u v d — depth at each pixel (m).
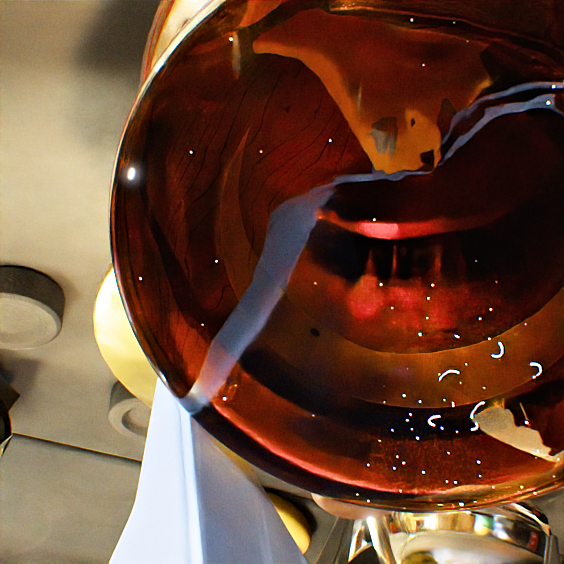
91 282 0.478
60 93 0.404
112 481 0.592
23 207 0.446
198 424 0.153
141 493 0.141
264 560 0.143
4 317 0.480
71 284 0.479
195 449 0.145
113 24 0.381
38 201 0.444
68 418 0.551
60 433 0.561
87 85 0.401
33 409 0.547
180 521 0.131
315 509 0.607
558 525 0.612
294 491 0.594
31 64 0.395
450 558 0.486
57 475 0.589
